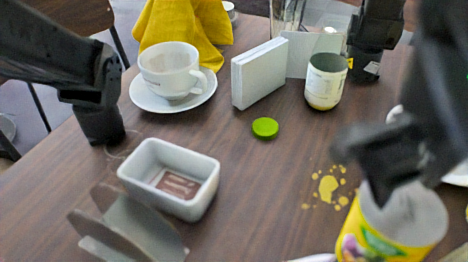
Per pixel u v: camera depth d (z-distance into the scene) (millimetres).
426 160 276
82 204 405
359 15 501
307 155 461
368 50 556
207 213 395
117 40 1022
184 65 572
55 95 1786
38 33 321
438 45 167
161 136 491
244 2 2284
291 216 391
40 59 331
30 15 308
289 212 395
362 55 552
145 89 560
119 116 482
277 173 438
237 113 528
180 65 575
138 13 2538
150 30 597
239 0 2287
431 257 351
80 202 407
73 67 377
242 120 516
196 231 377
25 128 1594
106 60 423
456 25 135
